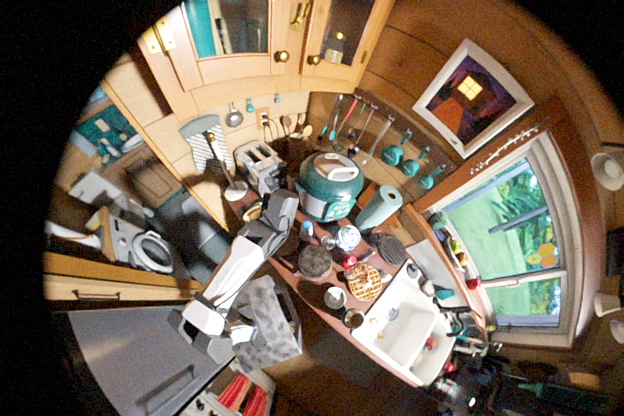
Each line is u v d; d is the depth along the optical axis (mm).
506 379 707
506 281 499
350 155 574
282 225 307
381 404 1353
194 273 976
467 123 213
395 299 949
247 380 705
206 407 293
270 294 551
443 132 278
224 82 91
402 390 1507
